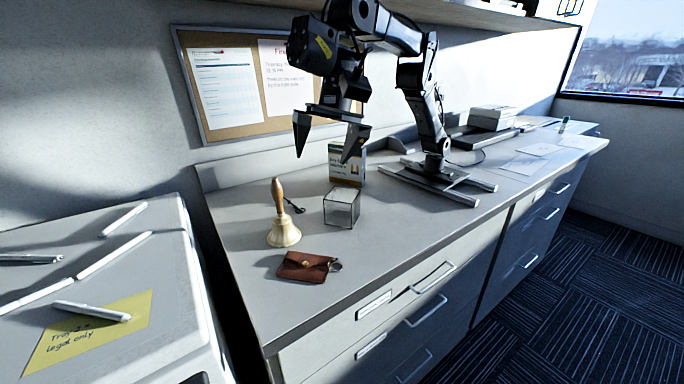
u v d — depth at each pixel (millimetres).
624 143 2001
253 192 814
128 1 576
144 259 455
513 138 1348
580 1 1121
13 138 554
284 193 805
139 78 635
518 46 1606
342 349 581
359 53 421
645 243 1934
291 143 944
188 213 752
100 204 684
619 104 1967
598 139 1315
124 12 579
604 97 2015
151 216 585
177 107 703
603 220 2216
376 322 630
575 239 1985
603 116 2057
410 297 692
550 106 2299
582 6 1076
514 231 1049
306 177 916
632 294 1515
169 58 654
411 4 726
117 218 578
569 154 1110
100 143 639
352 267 511
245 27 725
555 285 1582
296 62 379
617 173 2079
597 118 2089
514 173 929
